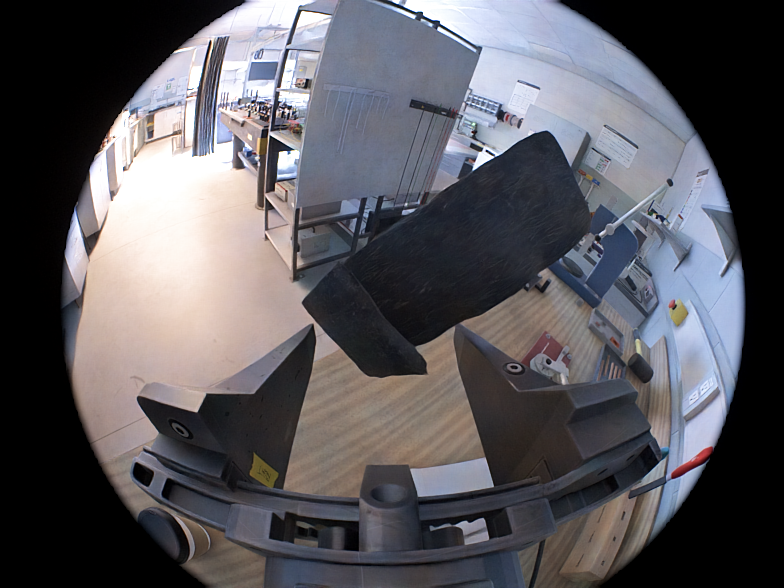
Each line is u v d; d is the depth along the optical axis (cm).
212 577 12.1
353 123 121.2
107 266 122.2
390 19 77.1
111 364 84.4
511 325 59.7
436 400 41.4
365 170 151.9
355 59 90.0
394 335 9.6
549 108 280.6
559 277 86.2
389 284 11.6
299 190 131.0
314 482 27.7
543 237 9.8
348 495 27.8
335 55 82.5
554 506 5.1
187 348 116.2
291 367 9.5
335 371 40.3
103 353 84.4
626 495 25.7
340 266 8.9
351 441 33.3
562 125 249.2
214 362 117.9
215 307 141.0
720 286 39.9
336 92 100.2
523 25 149.3
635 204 249.7
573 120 264.2
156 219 178.9
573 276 82.7
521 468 6.8
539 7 92.4
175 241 167.5
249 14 171.8
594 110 231.9
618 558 18.1
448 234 10.0
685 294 68.6
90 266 112.0
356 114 117.7
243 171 286.9
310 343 11.5
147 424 78.3
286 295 165.1
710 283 48.2
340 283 8.9
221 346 125.7
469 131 389.7
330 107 105.2
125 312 109.5
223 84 299.1
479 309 10.7
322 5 71.0
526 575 21.2
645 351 73.6
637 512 25.3
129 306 113.7
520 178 9.6
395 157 159.3
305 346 10.8
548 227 9.7
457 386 44.3
